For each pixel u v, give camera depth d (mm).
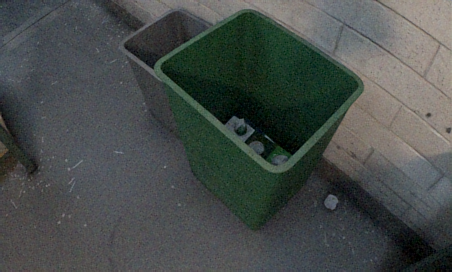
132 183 1245
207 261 1087
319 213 1179
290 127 1131
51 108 1447
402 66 694
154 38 1200
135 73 1174
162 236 1134
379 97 812
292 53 913
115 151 1321
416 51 637
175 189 1235
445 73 604
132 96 1477
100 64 1596
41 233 1113
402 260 1058
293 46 893
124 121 1402
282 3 863
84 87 1513
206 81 1006
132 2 1543
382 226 1140
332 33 802
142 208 1191
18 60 1649
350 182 1147
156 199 1211
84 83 1528
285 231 1145
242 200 975
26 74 1581
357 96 760
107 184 1240
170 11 1188
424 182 846
